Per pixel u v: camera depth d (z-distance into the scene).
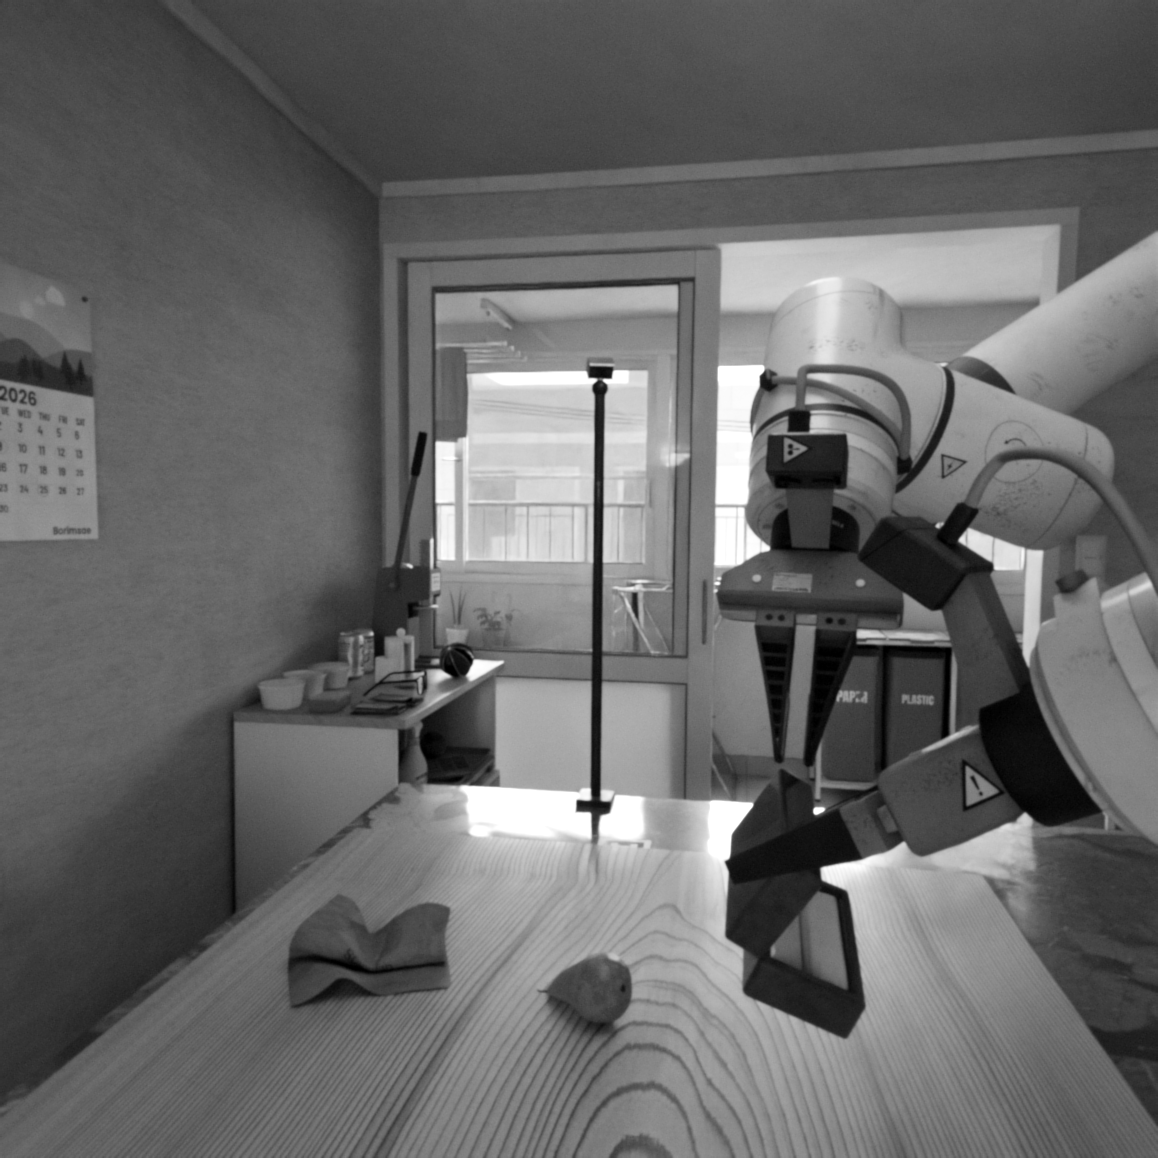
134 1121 0.715
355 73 2.065
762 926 0.428
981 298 4.075
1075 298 0.794
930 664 4.033
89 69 1.556
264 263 2.104
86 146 1.549
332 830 1.964
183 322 1.810
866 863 1.256
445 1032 0.832
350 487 2.577
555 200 2.645
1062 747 0.332
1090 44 1.936
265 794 1.987
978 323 4.224
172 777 1.805
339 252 2.484
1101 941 1.040
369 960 0.950
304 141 2.285
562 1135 0.698
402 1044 0.814
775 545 0.570
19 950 1.443
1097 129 2.345
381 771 1.934
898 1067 0.790
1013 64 2.013
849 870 1.223
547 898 1.121
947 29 1.871
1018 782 0.354
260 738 1.980
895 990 0.916
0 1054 1.416
